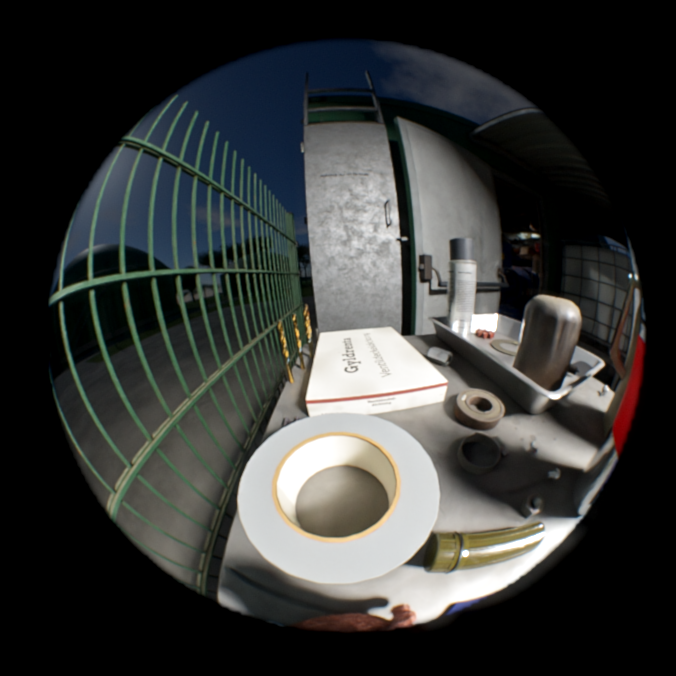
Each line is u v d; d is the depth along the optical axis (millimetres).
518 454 105
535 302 152
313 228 848
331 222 843
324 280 944
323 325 1026
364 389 204
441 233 839
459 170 746
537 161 584
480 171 788
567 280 1035
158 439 126
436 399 206
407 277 1189
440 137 636
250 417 1293
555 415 122
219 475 747
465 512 77
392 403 202
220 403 1445
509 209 2296
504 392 196
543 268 1213
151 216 121
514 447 114
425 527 53
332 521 90
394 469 92
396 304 1006
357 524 87
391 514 64
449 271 339
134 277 115
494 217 939
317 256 900
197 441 967
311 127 617
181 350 2982
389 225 838
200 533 355
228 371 2079
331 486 120
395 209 829
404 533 53
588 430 69
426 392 201
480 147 785
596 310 673
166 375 1928
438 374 216
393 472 93
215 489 648
